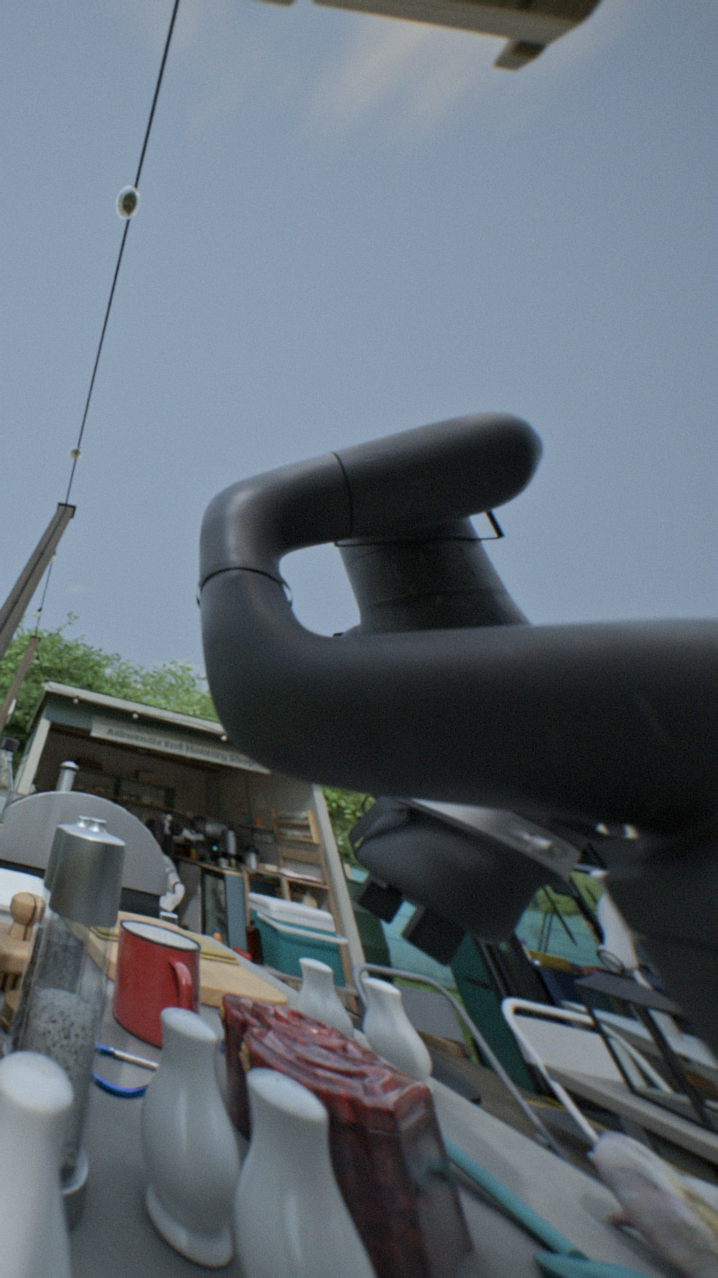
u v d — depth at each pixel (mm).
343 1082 201
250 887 3403
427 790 110
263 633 150
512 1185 235
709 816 82
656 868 82
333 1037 241
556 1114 1943
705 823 84
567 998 2400
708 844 81
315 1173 145
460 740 102
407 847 198
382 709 112
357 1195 174
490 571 234
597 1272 180
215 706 160
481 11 120
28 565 1252
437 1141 206
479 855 178
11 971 340
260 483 238
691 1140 655
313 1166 146
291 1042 229
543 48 131
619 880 87
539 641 107
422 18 128
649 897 81
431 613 233
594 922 2937
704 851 79
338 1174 177
